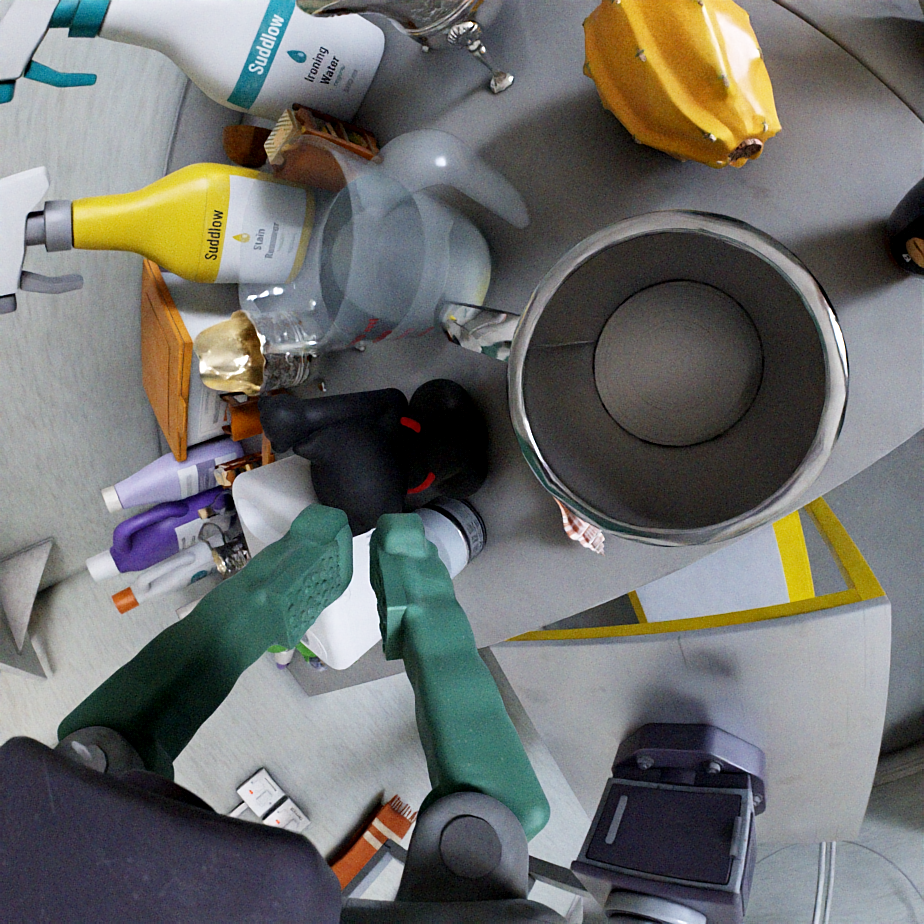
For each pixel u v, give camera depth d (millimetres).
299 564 95
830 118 74
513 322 94
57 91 117
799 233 108
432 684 68
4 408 306
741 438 125
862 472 659
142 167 248
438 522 247
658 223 59
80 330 336
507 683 1258
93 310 333
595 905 852
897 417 106
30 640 482
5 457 348
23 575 467
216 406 373
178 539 536
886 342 100
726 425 157
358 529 180
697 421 165
